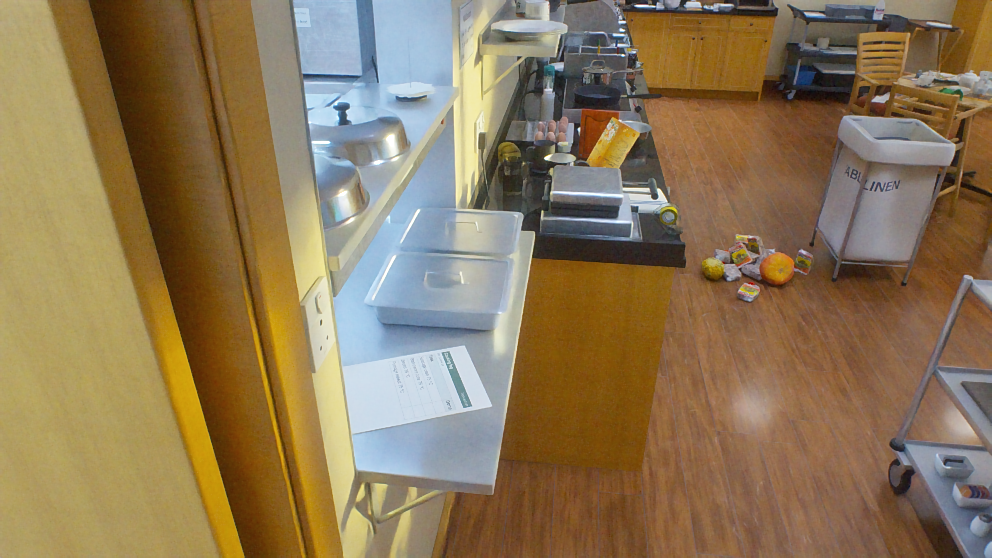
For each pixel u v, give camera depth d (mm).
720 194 4758
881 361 3025
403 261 1660
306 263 857
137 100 599
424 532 1809
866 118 3631
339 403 1025
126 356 661
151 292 634
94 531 819
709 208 4538
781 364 3004
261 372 746
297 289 794
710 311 3393
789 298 3508
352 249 977
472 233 1802
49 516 815
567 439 2398
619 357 2189
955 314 2009
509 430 2411
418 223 1856
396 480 1131
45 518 819
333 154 1116
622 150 2488
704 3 6787
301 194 826
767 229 4252
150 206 654
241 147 635
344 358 1409
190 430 719
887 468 2447
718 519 2244
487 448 1180
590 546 2149
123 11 559
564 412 2336
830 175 3816
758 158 5440
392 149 1259
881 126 3634
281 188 767
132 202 597
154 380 673
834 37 7174
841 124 3633
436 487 1127
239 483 846
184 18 556
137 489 765
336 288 1006
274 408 785
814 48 6899
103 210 577
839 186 3747
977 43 6528
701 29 6738
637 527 2215
